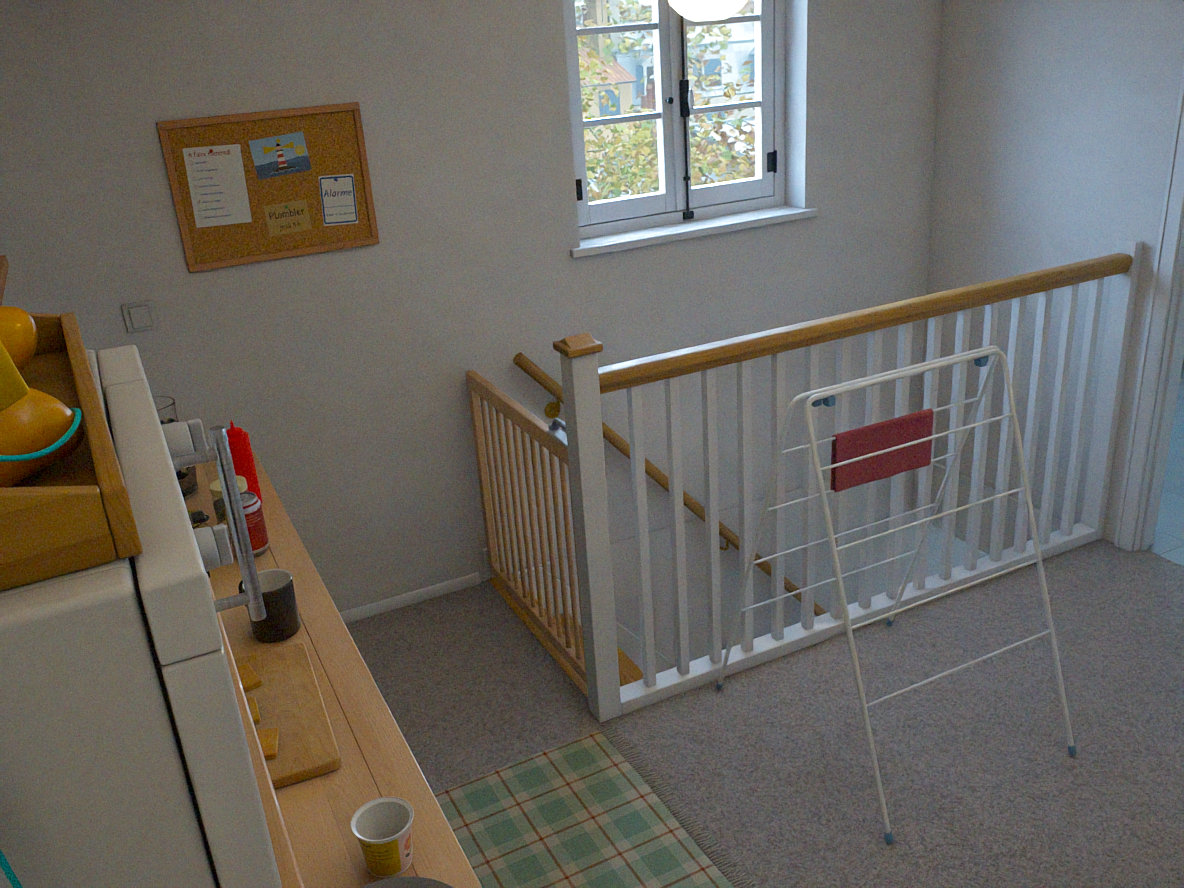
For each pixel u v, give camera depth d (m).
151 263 2.822
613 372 2.518
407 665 3.175
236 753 0.511
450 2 2.951
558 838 2.455
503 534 3.366
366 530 3.363
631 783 2.613
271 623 1.655
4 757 0.461
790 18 3.555
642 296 3.541
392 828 1.230
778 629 3.073
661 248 3.514
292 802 1.322
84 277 2.760
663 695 2.923
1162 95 3.048
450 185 3.121
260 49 2.772
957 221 3.881
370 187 3.001
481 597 3.521
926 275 4.085
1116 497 3.520
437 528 3.477
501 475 3.521
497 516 3.409
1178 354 3.251
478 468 3.426
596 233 3.521
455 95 3.041
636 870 2.347
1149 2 3.019
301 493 3.224
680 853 2.385
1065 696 2.583
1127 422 3.412
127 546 0.485
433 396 3.317
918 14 3.673
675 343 3.663
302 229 2.958
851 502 4.287
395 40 2.917
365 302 3.120
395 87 2.958
